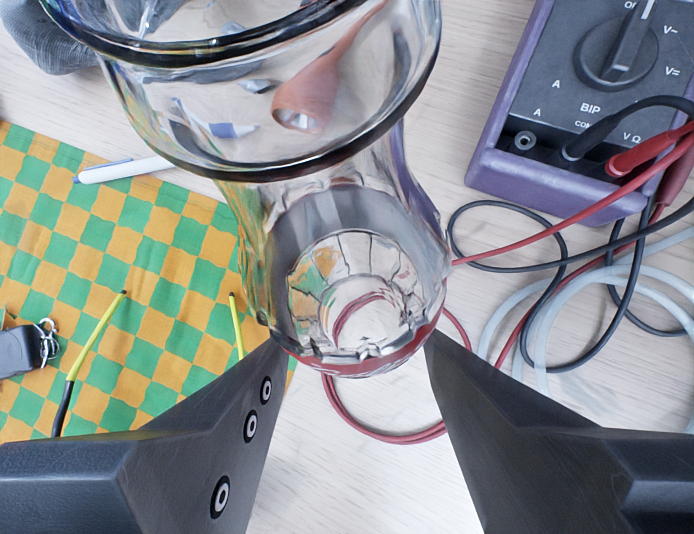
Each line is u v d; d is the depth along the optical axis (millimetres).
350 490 233
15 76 288
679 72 178
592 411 214
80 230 271
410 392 230
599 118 182
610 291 212
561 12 188
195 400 82
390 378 233
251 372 94
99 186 271
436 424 225
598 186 179
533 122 188
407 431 229
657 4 166
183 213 259
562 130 186
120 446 51
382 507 229
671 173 208
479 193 230
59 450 51
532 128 193
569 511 55
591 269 218
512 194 211
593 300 217
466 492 222
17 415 271
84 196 272
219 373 249
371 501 230
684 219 213
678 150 125
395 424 231
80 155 275
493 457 77
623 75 170
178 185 262
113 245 266
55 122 280
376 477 231
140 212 264
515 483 69
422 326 73
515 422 69
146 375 257
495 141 188
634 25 166
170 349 255
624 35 168
